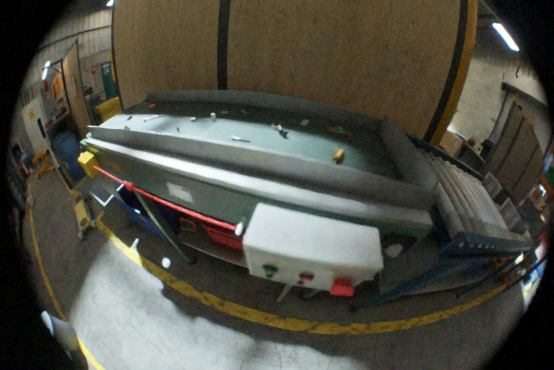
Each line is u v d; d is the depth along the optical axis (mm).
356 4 388
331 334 661
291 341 631
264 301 808
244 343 597
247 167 322
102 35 1975
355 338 627
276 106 635
